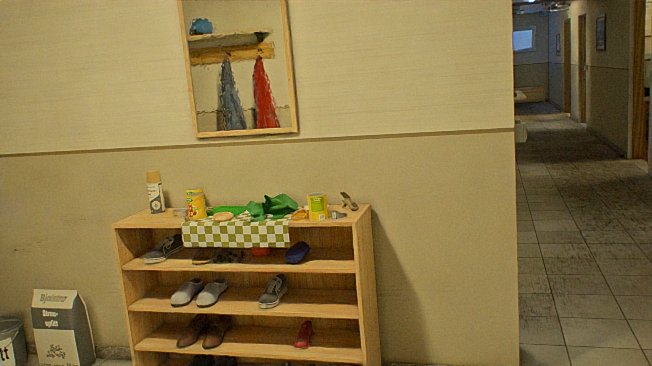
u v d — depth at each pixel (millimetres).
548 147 8769
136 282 2702
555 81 15173
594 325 3016
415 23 2345
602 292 3414
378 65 2419
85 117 2844
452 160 2418
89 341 3021
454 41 2320
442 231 2490
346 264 2365
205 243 2440
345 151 2532
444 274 2527
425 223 2503
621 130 7657
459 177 2425
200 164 2731
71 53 2792
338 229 2571
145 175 2821
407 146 2456
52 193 2988
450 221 2472
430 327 2594
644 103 7317
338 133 2523
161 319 2894
